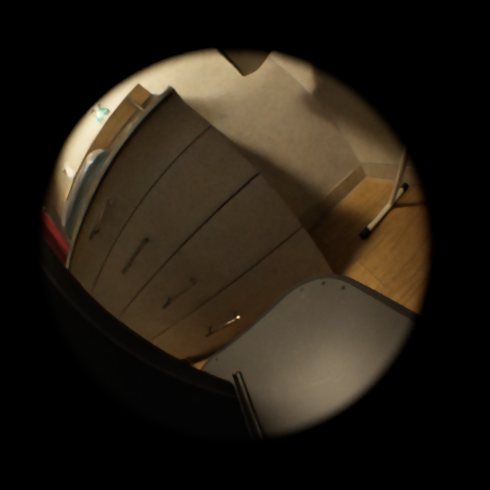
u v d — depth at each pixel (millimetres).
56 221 860
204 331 627
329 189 843
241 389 226
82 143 657
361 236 553
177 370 181
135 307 583
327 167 792
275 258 499
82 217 418
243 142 752
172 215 443
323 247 731
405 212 422
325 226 823
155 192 416
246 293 548
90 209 421
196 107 662
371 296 195
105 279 531
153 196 420
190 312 583
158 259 496
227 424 134
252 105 664
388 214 502
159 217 444
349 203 774
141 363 146
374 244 494
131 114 620
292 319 291
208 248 483
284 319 306
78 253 485
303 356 214
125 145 357
